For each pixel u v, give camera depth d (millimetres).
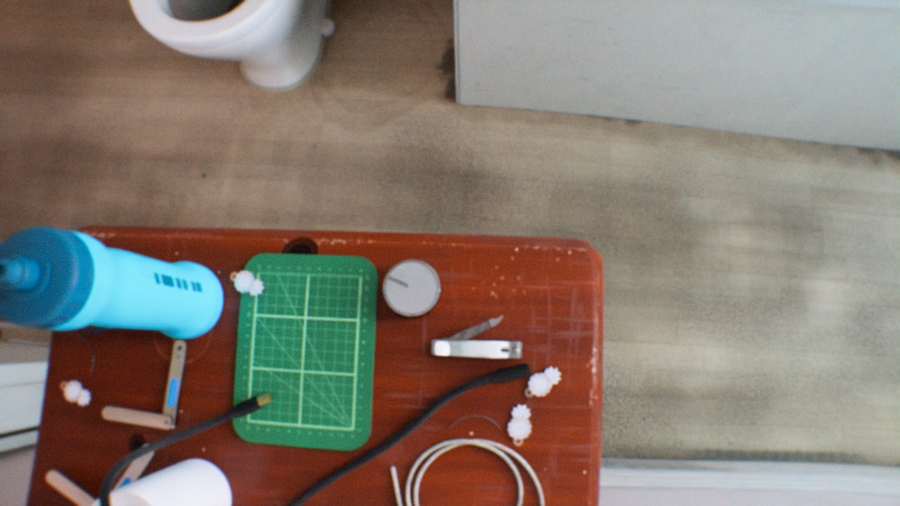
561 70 1059
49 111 1285
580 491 422
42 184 1248
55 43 1321
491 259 457
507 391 437
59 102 1289
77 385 439
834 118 1107
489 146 1244
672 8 811
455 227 1211
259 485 425
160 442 393
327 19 1294
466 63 1066
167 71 1298
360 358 440
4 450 732
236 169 1245
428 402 437
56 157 1261
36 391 804
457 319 448
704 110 1157
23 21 1335
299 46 1189
